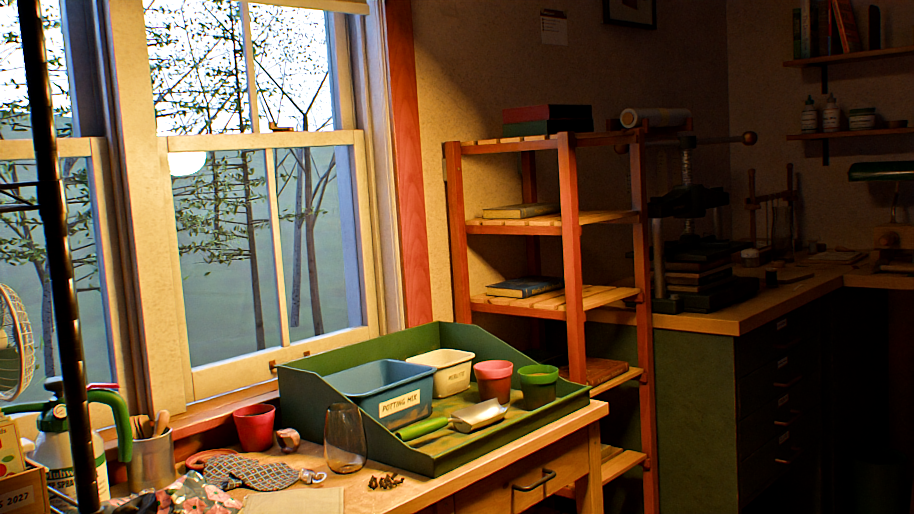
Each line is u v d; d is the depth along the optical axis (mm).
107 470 1533
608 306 2399
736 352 2138
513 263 2439
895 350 3145
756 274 2705
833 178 3247
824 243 3215
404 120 2068
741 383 2167
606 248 2815
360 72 2069
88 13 1607
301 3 1850
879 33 3035
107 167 1608
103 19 1575
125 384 1648
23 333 1154
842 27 2991
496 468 1543
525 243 2479
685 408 2239
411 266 2101
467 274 2213
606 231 2812
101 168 1599
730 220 3540
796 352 2454
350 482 1465
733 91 3472
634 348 2323
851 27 3063
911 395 3127
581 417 1750
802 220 3349
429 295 2153
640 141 2157
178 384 1684
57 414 1326
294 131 1940
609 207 2821
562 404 1739
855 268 2767
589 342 2423
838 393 2749
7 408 1328
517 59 2425
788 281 2572
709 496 2224
